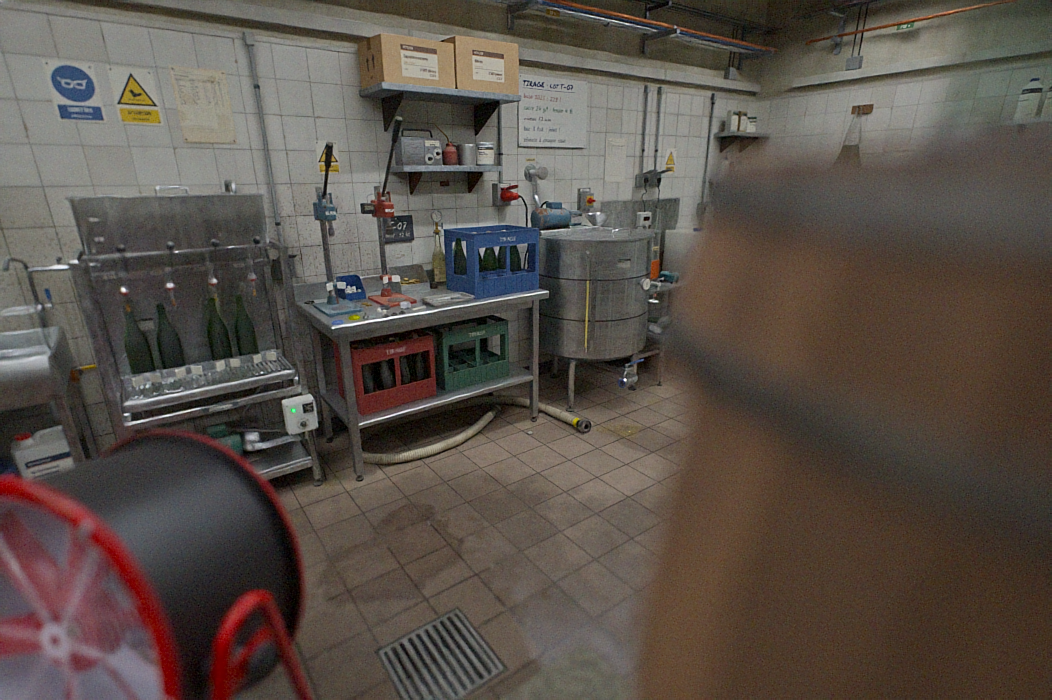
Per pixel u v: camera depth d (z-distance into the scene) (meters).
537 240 2.846
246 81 2.359
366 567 1.991
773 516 0.282
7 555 0.992
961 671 0.216
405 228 2.960
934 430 0.220
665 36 3.501
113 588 1.067
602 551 2.062
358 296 2.727
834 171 0.264
